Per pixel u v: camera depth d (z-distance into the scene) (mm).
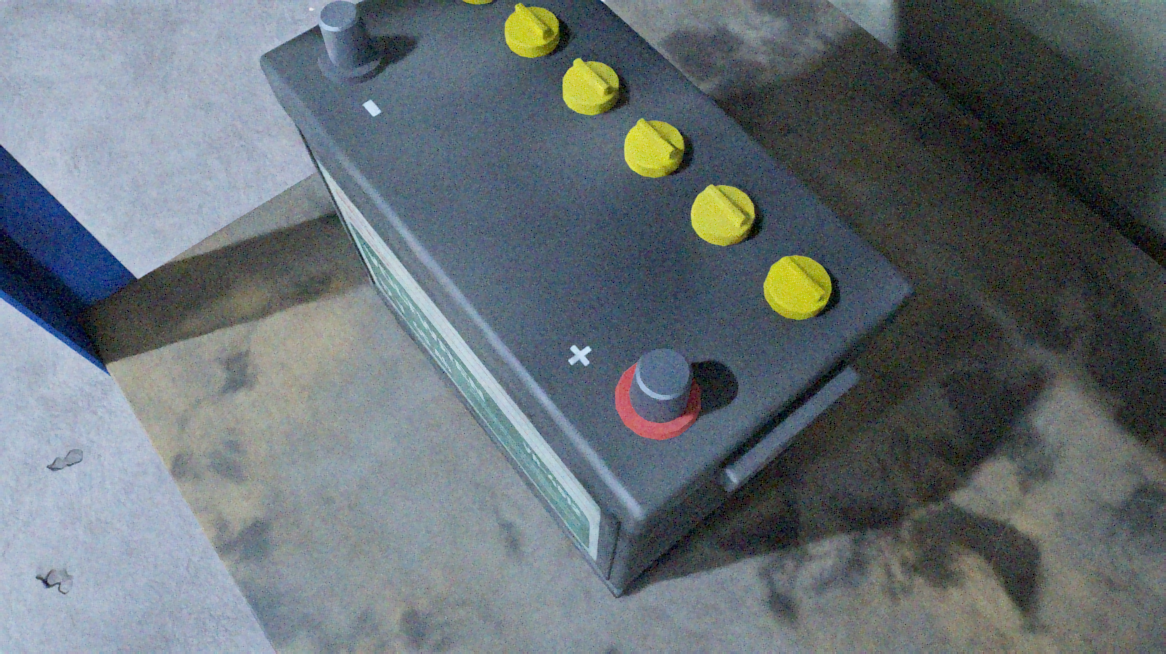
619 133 309
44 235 440
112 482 653
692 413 258
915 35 624
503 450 445
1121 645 417
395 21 333
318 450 460
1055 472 456
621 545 312
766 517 445
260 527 441
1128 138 532
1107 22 498
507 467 456
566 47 327
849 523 444
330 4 306
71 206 767
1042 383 480
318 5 879
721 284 281
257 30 863
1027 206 534
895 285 281
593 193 297
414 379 479
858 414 471
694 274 283
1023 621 422
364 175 300
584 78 310
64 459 661
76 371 694
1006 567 434
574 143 307
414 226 290
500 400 342
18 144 798
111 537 634
